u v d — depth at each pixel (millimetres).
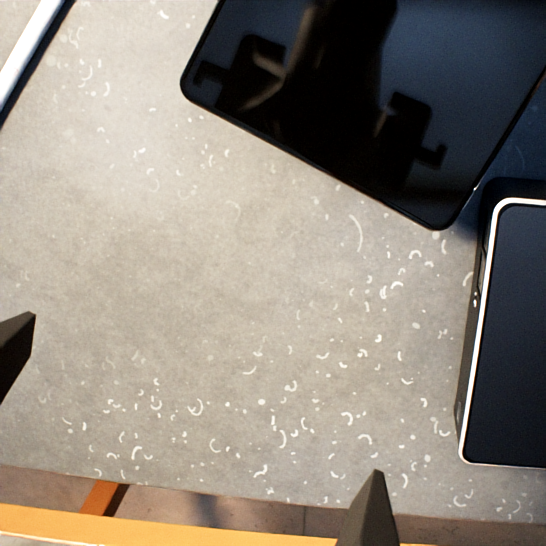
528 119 315
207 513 1376
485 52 260
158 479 405
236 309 364
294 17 265
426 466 379
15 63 328
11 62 328
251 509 1359
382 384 367
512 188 305
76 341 382
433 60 263
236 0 265
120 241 360
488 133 269
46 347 386
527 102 264
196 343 373
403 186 281
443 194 280
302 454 387
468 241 337
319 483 391
